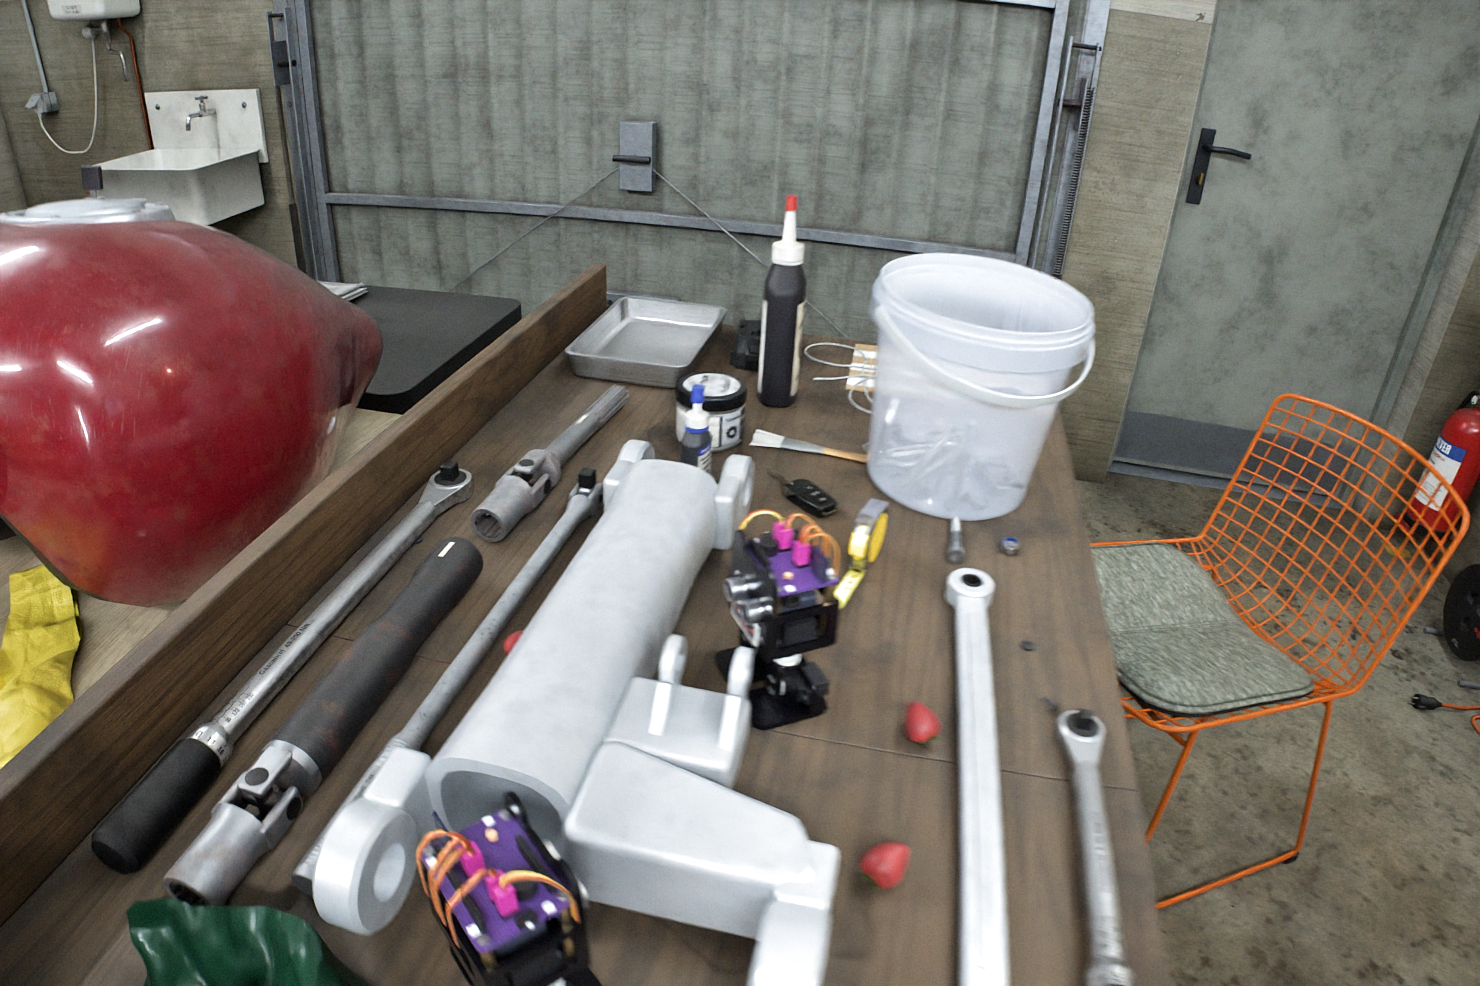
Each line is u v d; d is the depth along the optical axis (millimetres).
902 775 560
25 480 634
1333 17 2054
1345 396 2548
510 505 761
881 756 574
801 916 388
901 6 2189
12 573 850
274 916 406
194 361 701
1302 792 1643
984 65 2209
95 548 671
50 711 627
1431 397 2334
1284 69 2151
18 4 2680
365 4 2463
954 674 646
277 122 2718
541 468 826
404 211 2795
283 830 476
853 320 2659
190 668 550
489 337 1600
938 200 2426
